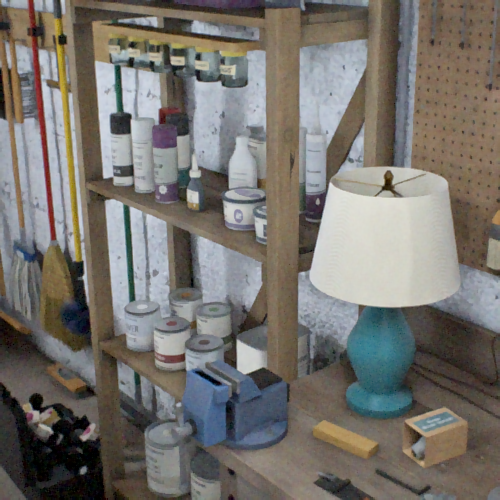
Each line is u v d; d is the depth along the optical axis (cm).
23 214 376.6
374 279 161.6
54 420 310.9
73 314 334.1
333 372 198.0
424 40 188.1
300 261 200.9
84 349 360.1
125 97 296.4
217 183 250.7
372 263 161.3
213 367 168.4
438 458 163.7
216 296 281.4
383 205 159.1
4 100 360.9
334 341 239.5
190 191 225.2
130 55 222.4
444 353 204.8
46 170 344.5
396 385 179.8
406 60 194.4
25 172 378.0
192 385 165.6
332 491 155.2
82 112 247.7
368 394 181.4
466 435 165.7
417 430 162.5
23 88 358.4
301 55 224.0
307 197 215.9
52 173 357.2
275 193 186.0
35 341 410.3
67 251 361.8
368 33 194.8
